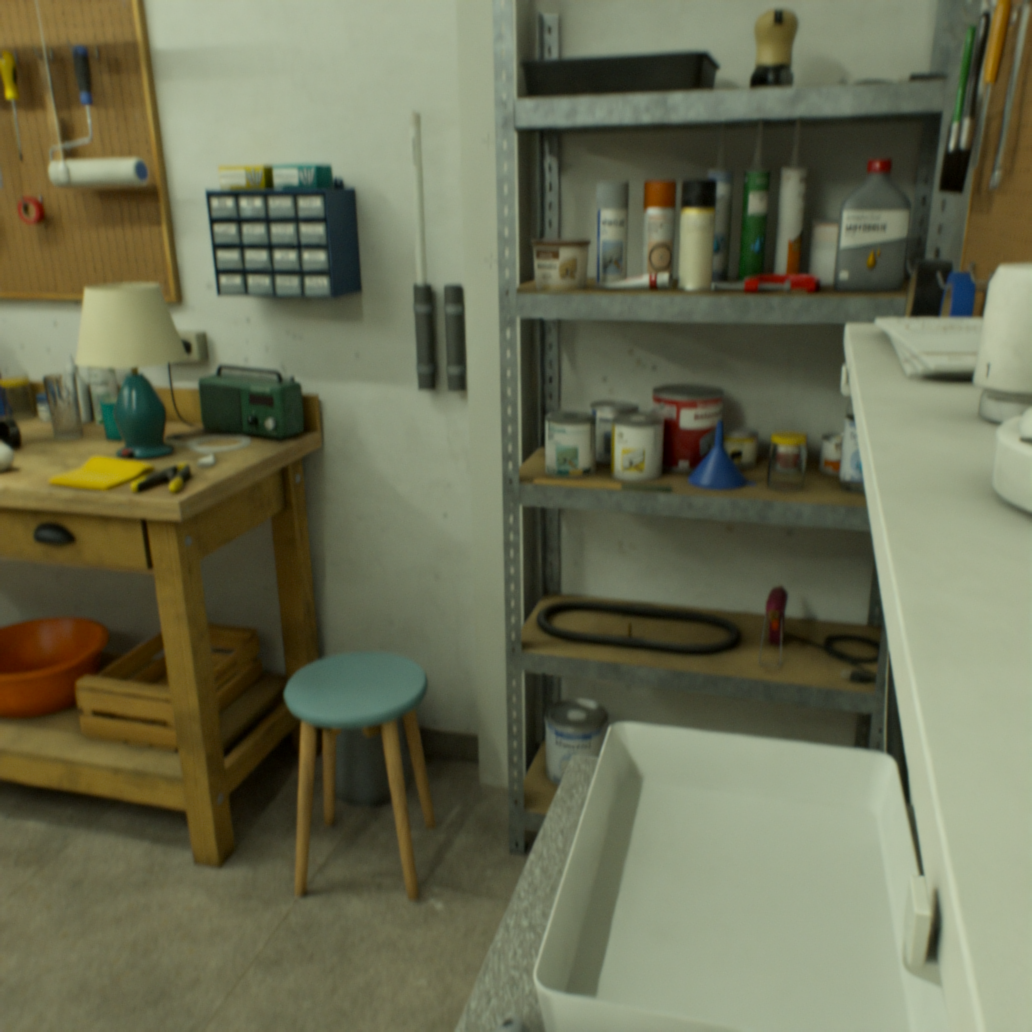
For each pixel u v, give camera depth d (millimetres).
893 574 305
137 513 1967
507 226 1852
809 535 2228
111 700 2338
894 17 1878
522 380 2217
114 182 2312
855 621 2260
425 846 2330
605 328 2211
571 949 776
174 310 2505
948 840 182
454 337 2266
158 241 2431
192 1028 1844
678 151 2055
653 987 742
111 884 2226
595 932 796
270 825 2417
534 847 905
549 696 2530
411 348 2357
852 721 2337
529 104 1776
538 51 2030
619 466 2015
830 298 1735
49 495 2013
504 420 1974
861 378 603
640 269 2150
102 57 2323
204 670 2141
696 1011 721
